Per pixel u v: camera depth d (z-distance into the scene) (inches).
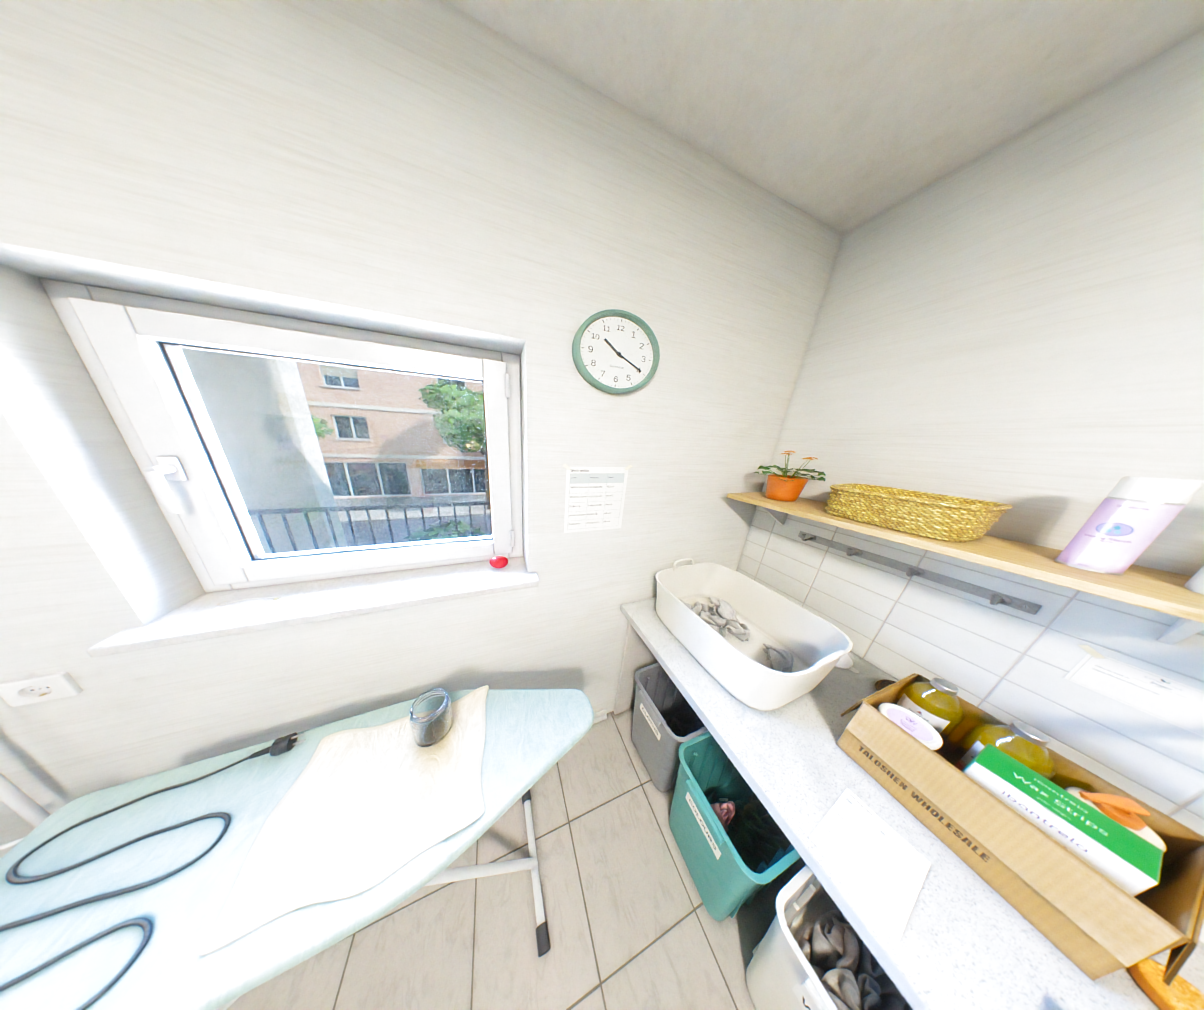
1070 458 20.32
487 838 34.05
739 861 23.69
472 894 29.85
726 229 27.22
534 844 33.28
